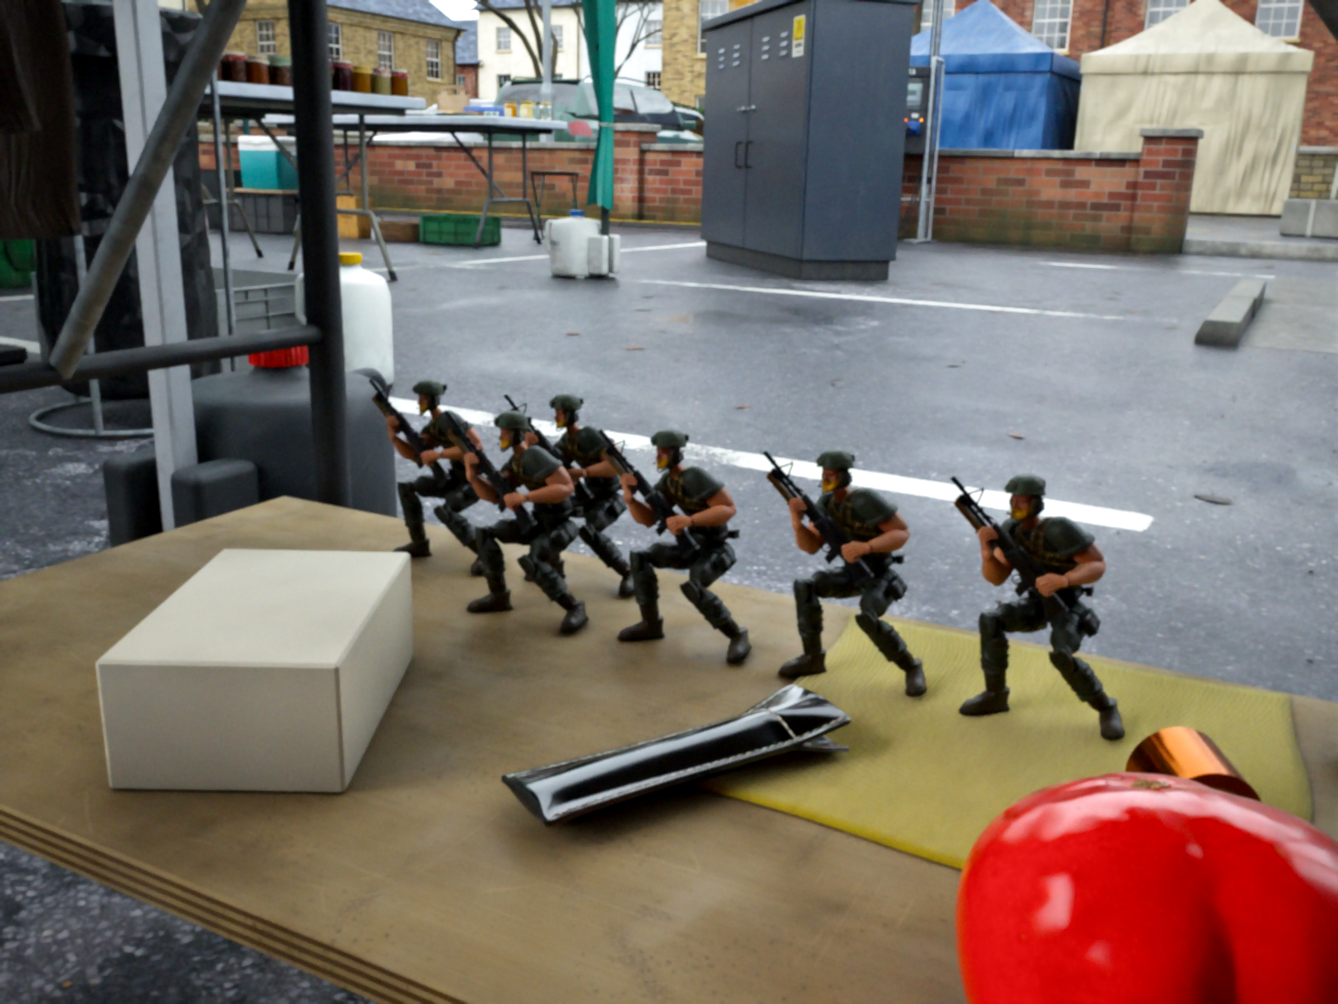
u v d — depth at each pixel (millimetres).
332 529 871
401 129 7057
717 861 466
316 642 514
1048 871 326
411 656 644
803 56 5294
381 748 549
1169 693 626
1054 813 343
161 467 1215
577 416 757
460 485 800
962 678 639
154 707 496
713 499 655
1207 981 306
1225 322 3681
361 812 495
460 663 644
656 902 439
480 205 10861
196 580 585
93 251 2068
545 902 438
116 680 492
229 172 5756
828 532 612
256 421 1229
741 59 6056
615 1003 386
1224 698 622
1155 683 638
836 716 543
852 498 622
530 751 550
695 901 441
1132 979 306
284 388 1272
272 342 871
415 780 521
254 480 1225
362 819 490
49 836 480
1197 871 318
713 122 6531
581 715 587
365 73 4721
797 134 5406
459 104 7597
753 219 6009
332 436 936
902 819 497
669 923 427
